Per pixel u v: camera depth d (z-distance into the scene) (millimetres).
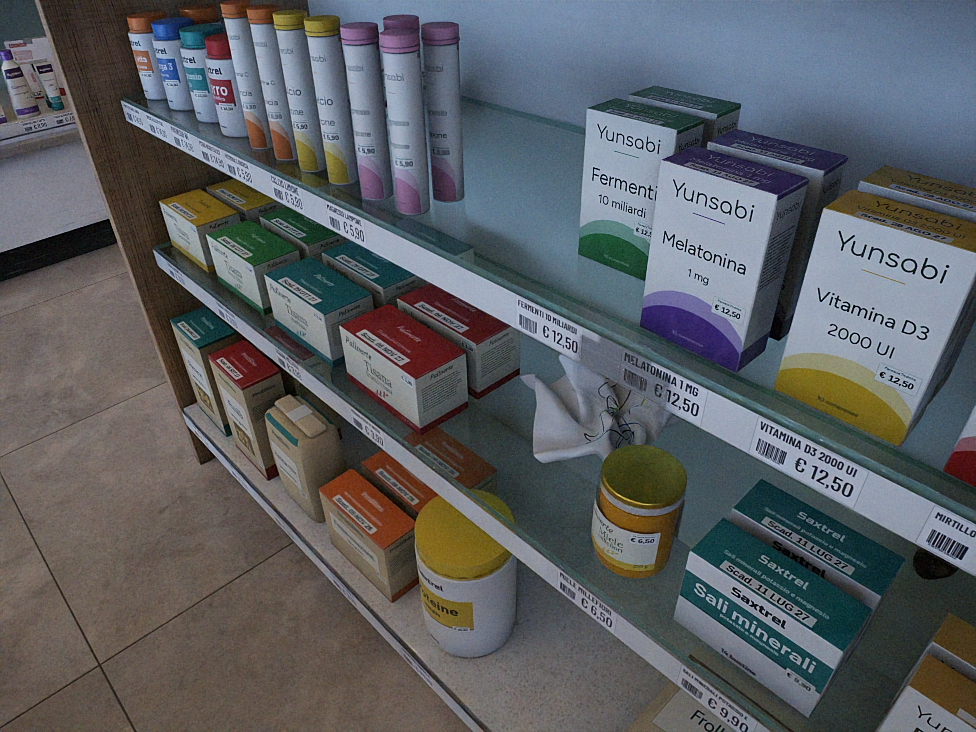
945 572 539
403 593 911
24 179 1828
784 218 360
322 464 956
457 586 751
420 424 696
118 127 970
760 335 409
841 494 364
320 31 579
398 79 533
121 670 977
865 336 342
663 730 713
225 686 957
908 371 334
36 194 1864
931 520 332
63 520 1209
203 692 950
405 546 868
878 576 459
